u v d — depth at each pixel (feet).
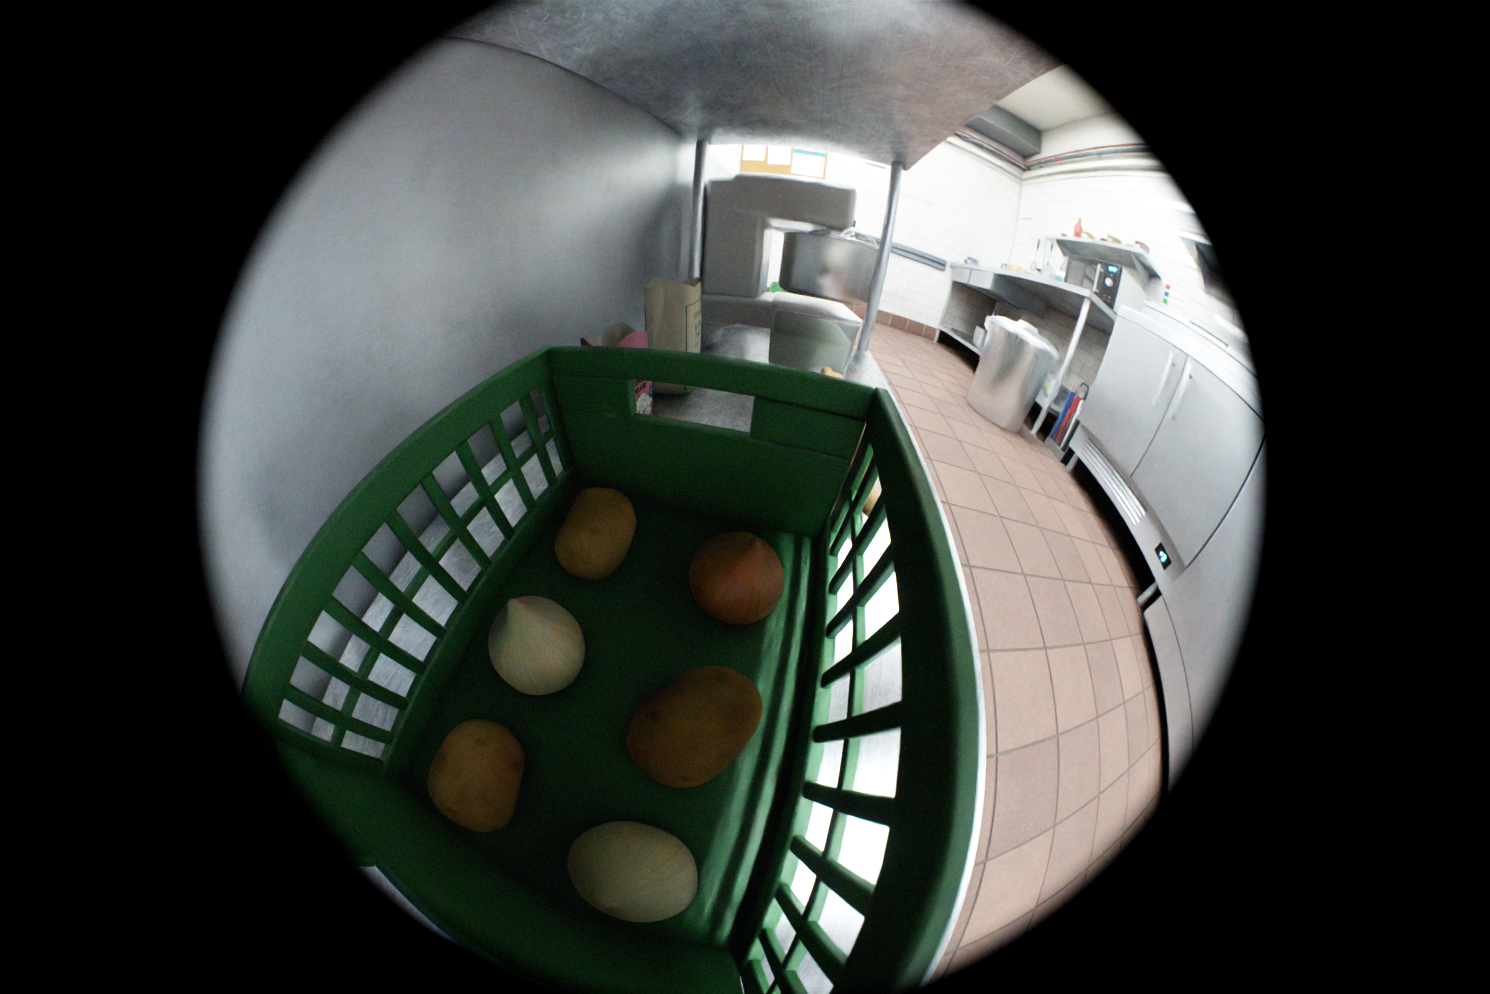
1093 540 1.875
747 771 0.471
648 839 0.266
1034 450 3.294
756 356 2.361
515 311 1.144
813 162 5.666
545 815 0.310
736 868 0.282
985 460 2.799
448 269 0.675
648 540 0.934
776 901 0.180
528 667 0.450
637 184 1.557
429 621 0.457
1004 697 0.983
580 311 1.640
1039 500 2.339
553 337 1.491
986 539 1.894
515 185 0.731
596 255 1.557
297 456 0.252
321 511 0.370
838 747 0.523
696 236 2.525
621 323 1.216
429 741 0.325
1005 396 3.362
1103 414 1.988
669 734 0.415
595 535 0.744
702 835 0.346
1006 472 2.672
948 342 8.313
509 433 1.364
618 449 0.933
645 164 1.498
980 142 3.017
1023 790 0.502
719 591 0.645
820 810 0.402
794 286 3.222
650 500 1.056
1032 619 1.325
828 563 0.807
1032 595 1.471
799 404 0.702
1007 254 5.404
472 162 0.447
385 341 0.532
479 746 0.313
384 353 0.545
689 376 0.718
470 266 0.773
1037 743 0.690
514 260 0.990
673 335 1.465
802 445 0.771
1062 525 2.049
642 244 1.999
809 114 1.072
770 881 0.231
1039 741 0.693
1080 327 2.254
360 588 0.530
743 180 2.411
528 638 0.473
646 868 0.200
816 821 0.380
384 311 0.477
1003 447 3.139
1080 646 1.053
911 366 5.145
